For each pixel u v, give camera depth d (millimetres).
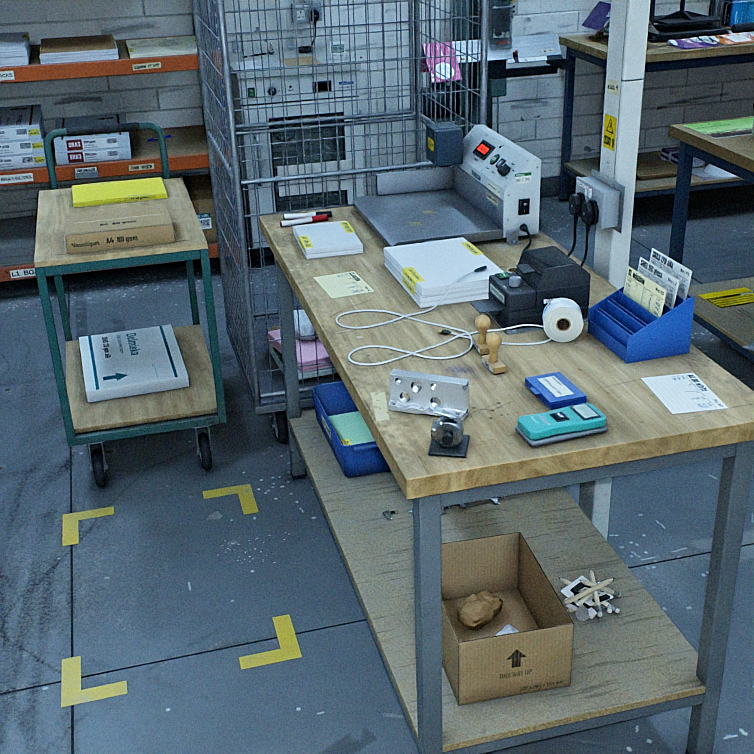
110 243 2999
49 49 4552
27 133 4571
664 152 5775
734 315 3855
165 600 2813
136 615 2761
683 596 2765
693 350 2123
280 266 2743
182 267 5134
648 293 2102
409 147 5672
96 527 3134
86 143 4653
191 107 5288
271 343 3658
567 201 5914
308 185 3847
